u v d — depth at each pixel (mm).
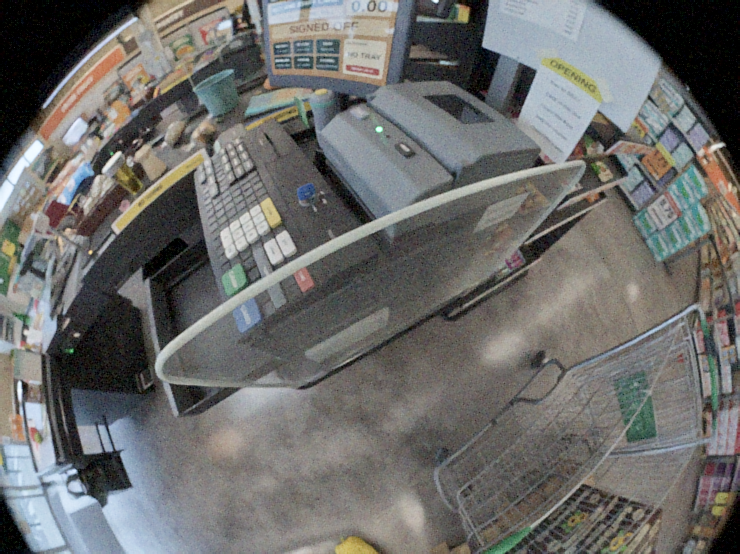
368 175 238
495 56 230
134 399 1022
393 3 113
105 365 814
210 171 342
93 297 499
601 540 400
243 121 533
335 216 293
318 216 294
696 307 259
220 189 335
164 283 556
